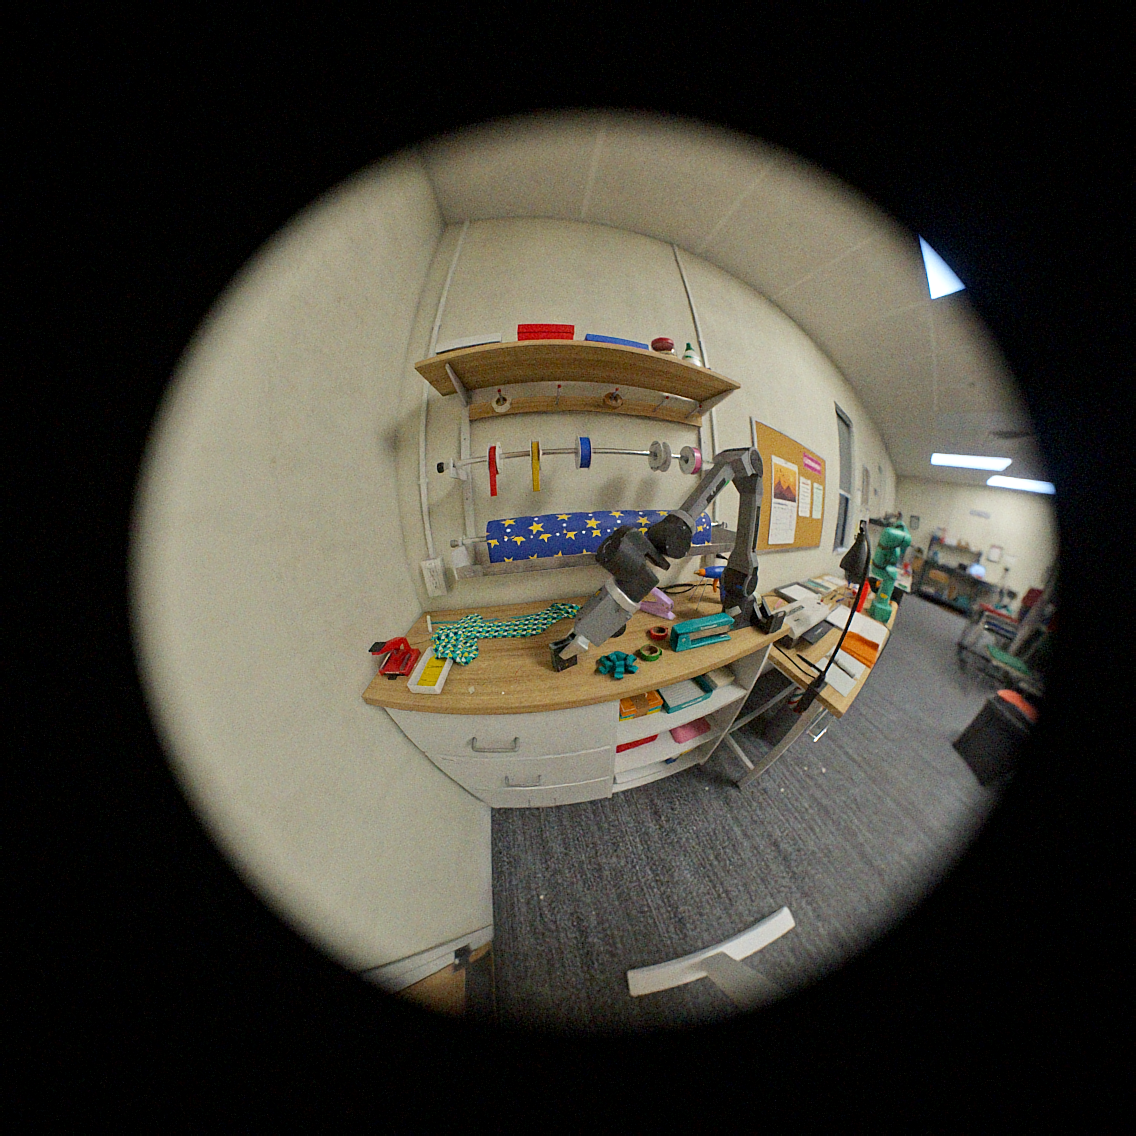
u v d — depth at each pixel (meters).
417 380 0.385
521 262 0.257
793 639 0.524
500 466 0.477
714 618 0.450
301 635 0.151
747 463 0.339
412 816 0.212
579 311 0.410
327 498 0.221
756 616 0.489
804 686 0.402
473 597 0.667
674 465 0.671
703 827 0.460
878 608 0.496
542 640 0.507
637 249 0.271
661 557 0.351
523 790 0.490
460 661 0.394
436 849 0.194
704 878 0.238
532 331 0.298
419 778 0.321
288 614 0.130
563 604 0.643
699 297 0.410
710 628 0.447
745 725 0.939
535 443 0.452
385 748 0.265
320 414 0.142
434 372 0.298
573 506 0.650
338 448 0.221
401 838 0.139
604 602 0.351
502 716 0.347
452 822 0.324
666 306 0.430
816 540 0.993
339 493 0.255
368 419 0.289
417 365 0.249
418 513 0.541
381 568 0.430
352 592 0.309
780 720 0.742
